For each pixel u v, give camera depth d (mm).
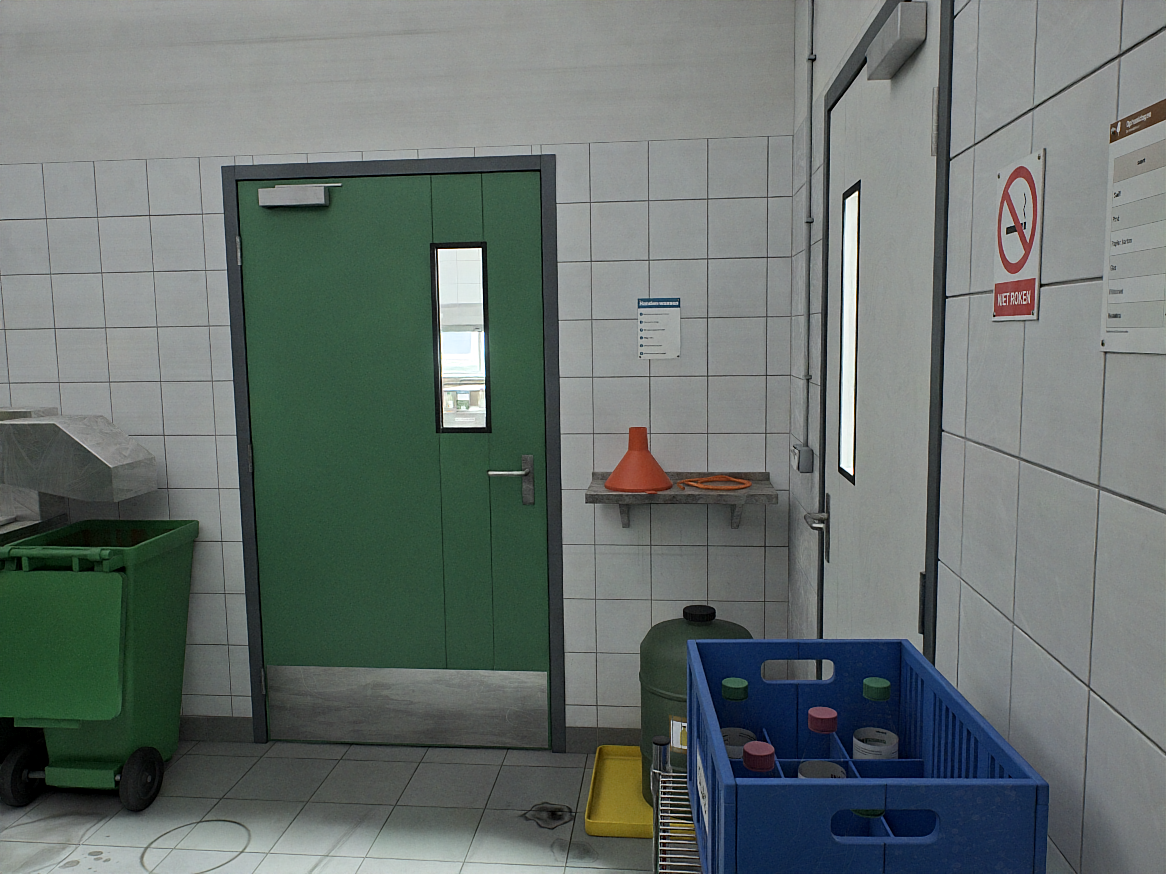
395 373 3243
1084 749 901
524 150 3108
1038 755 1013
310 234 3218
